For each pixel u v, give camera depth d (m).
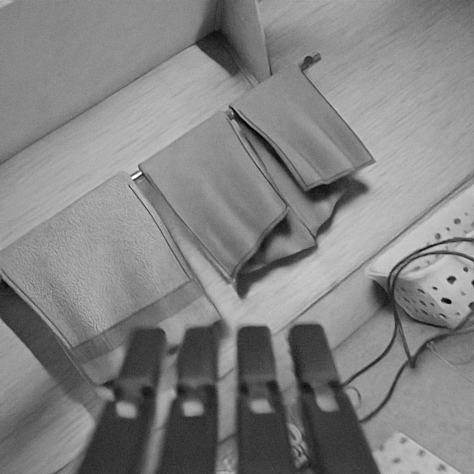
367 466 0.094
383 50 0.668
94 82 0.541
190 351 0.138
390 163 0.648
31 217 0.568
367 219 0.633
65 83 0.501
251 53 0.590
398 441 0.333
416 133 0.660
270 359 0.134
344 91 0.651
